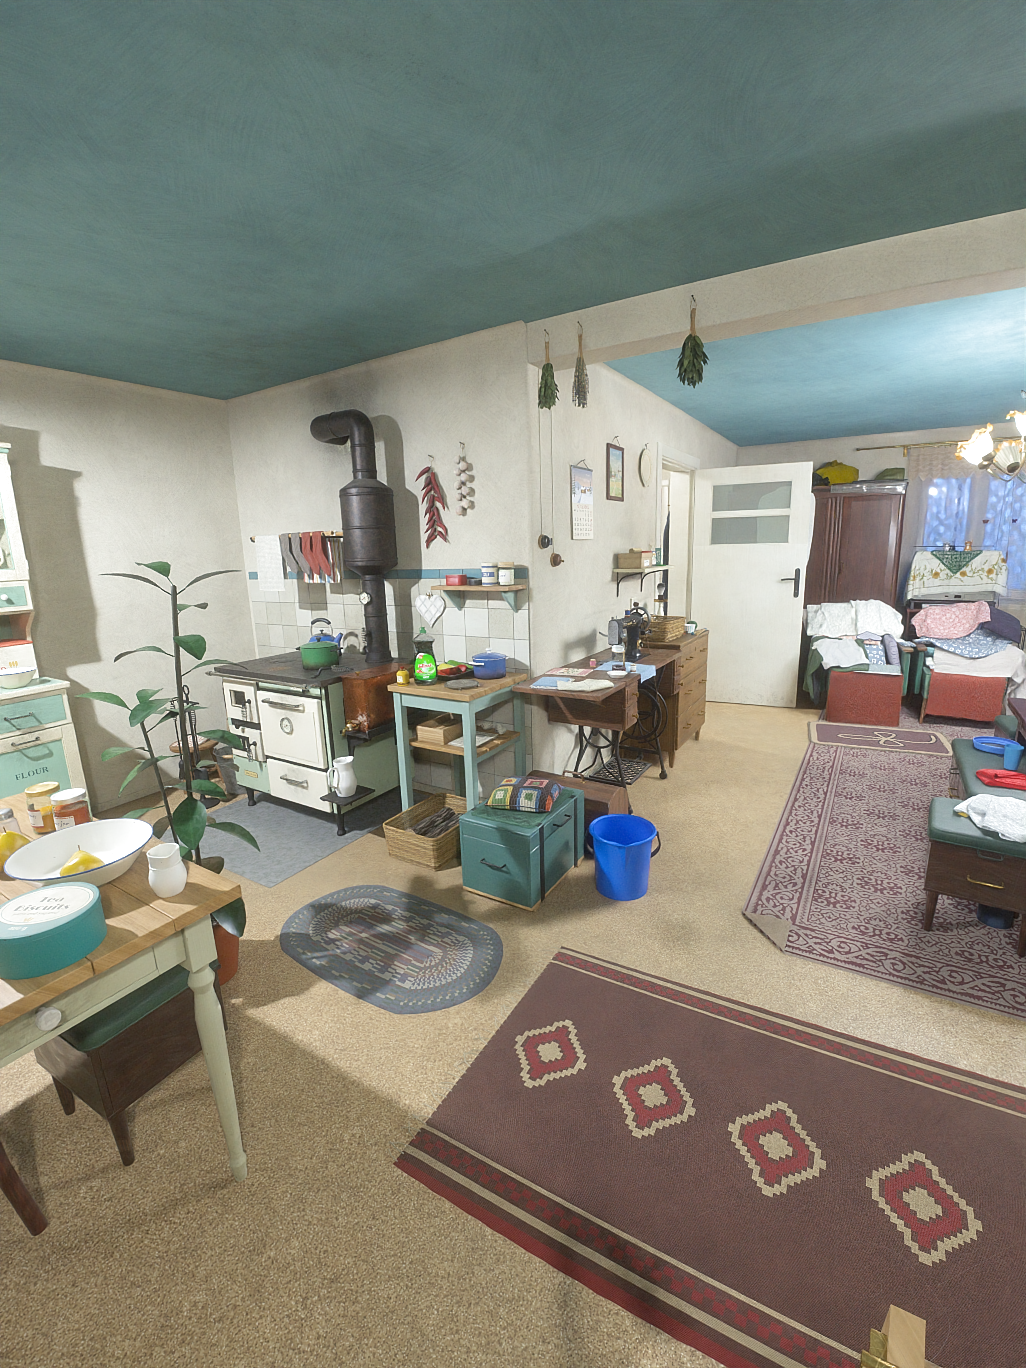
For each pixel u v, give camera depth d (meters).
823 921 2.197
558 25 1.089
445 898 2.444
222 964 1.942
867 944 2.059
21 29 1.024
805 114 1.338
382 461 3.217
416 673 2.762
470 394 2.851
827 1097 1.488
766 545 4.871
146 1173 1.344
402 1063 1.647
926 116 1.337
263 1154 1.391
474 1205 1.265
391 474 3.202
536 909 2.338
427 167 1.514
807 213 1.768
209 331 2.577
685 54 1.163
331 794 2.843
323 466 3.453
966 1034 1.661
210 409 3.708
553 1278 1.128
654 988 1.898
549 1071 1.603
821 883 2.445
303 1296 1.105
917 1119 1.413
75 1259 1.163
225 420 3.800
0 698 2.516
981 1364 0.954
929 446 5.350
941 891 2.043
